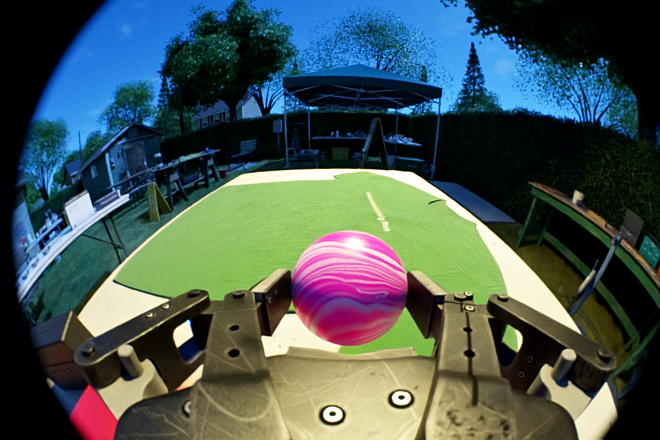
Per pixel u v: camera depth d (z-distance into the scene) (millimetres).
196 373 98
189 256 230
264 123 5896
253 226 316
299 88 3618
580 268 828
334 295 77
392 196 459
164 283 176
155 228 1807
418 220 336
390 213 360
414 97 3992
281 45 4216
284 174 695
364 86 4501
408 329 150
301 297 84
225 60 3421
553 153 1224
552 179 1326
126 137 3492
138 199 3170
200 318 51
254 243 269
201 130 5695
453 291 186
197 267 211
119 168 3530
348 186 526
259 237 284
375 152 6585
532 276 194
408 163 3763
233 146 6175
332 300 77
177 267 206
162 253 229
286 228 310
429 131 4706
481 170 2846
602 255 605
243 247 258
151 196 1859
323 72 3034
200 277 196
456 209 415
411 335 144
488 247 269
